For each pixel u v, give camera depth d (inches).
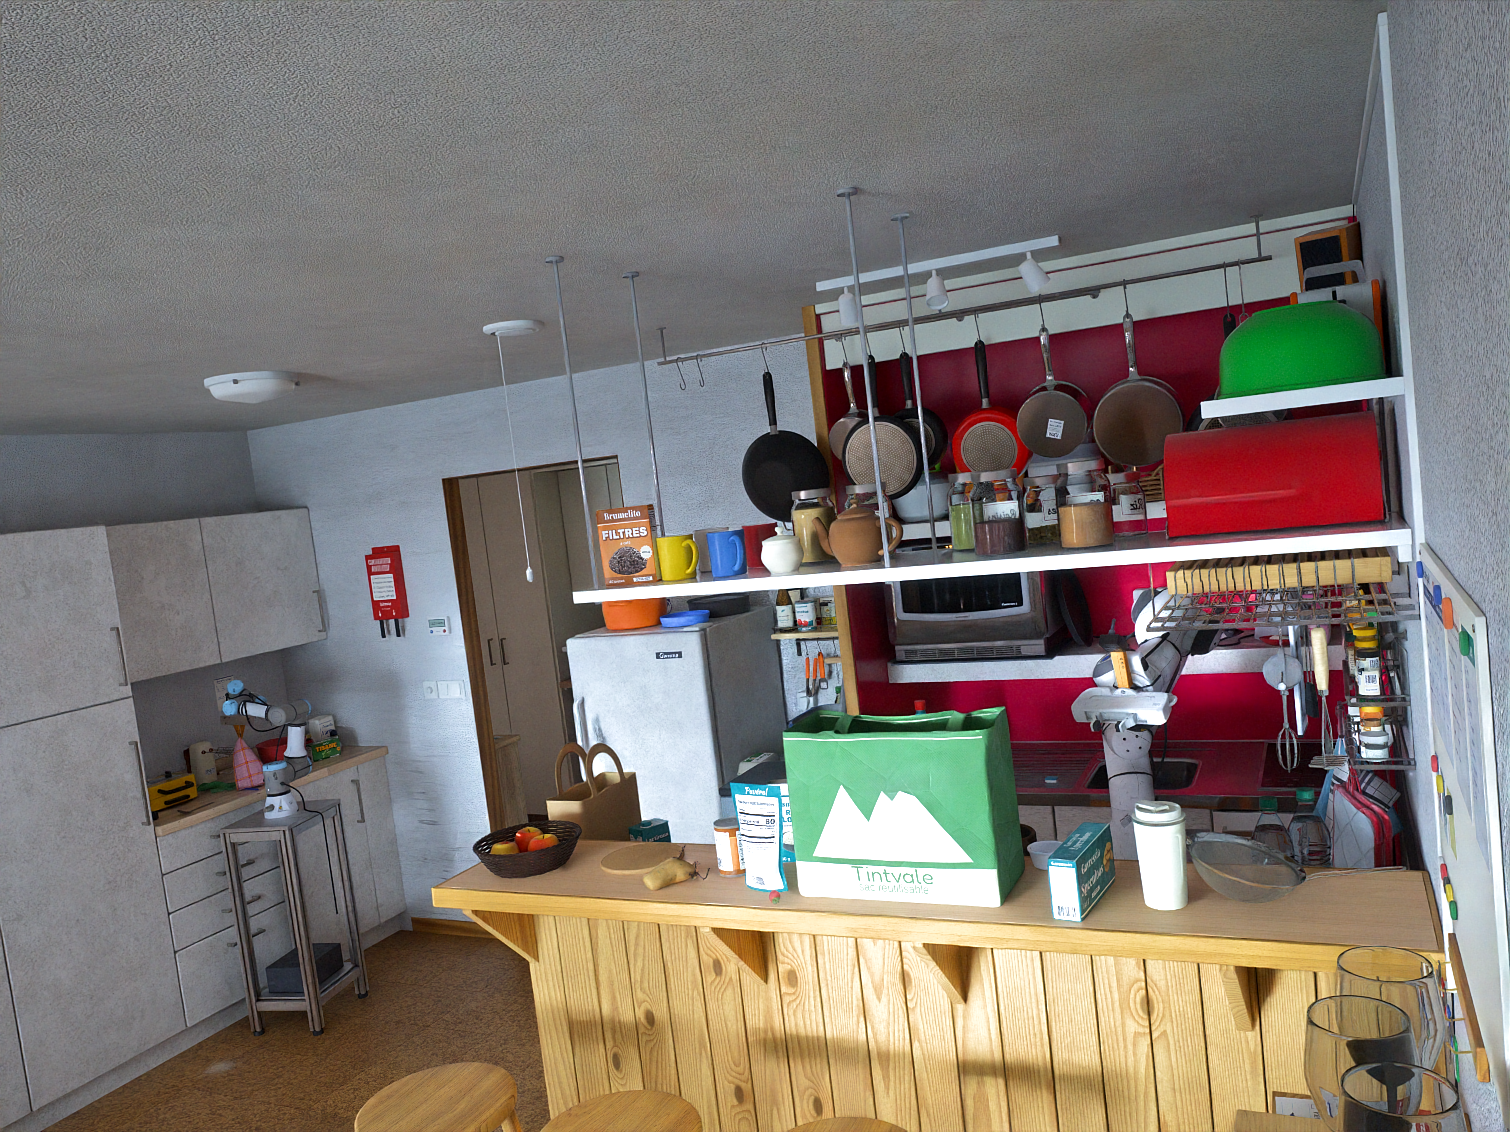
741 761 163.54
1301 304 71.85
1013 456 133.18
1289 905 78.12
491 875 104.63
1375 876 81.26
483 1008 180.45
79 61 48.18
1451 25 36.62
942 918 82.89
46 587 161.40
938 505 155.79
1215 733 151.95
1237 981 77.38
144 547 185.94
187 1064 173.08
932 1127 96.10
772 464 140.88
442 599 205.34
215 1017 183.07
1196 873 85.64
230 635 199.21
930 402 162.97
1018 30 57.31
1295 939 72.93
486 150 66.44
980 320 135.39
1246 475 80.31
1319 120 81.82
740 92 61.63
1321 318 70.35
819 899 89.31
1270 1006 83.34
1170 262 125.80
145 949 170.77
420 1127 89.59
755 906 89.46
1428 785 75.37
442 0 46.47
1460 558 45.98
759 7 50.82
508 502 267.11
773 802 91.66
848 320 125.17
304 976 176.88
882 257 115.59
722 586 93.47
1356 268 84.24
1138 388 122.34
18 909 155.01
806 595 174.82
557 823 109.86
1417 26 46.53
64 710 162.46
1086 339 152.89
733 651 163.70
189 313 102.97
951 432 162.20
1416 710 81.85
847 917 85.63
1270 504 79.70
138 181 64.67
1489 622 38.69
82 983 162.04
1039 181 90.49
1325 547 74.27
